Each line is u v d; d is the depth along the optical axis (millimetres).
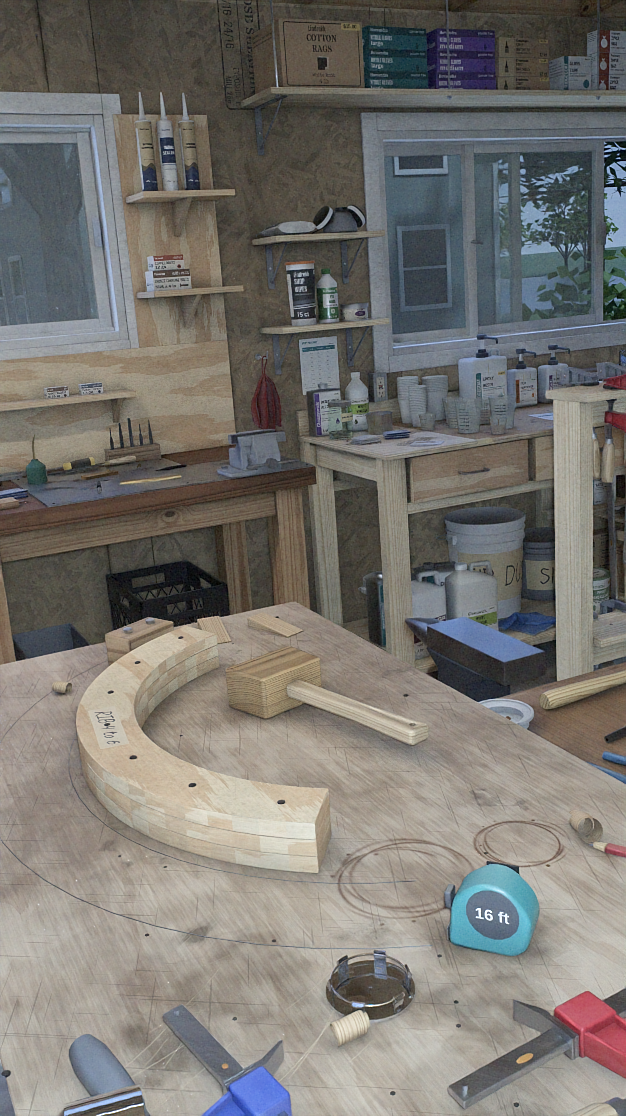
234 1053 828
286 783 1263
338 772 1282
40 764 1365
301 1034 844
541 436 3565
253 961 937
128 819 1186
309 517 3948
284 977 913
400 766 1286
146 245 3460
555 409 2346
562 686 1675
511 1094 769
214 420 3685
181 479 3095
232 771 1305
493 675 1841
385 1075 795
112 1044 849
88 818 1215
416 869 1062
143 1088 800
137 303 3483
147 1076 812
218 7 3432
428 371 4059
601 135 4209
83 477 3215
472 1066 798
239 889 1050
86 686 1625
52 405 3323
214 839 1100
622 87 4049
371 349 3928
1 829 1205
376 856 1090
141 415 3563
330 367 3862
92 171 3416
